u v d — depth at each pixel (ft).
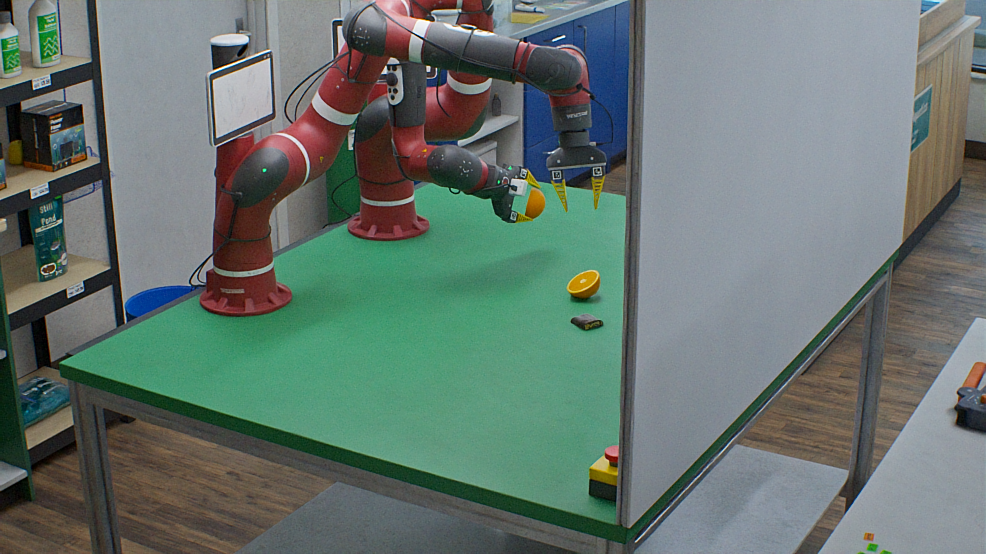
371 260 11.634
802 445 14.950
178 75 17.600
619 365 9.729
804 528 11.911
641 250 7.195
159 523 13.534
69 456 14.800
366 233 12.139
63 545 13.121
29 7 14.926
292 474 14.462
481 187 10.880
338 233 12.248
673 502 8.431
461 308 10.682
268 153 10.251
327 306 10.733
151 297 15.943
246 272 10.564
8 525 13.434
